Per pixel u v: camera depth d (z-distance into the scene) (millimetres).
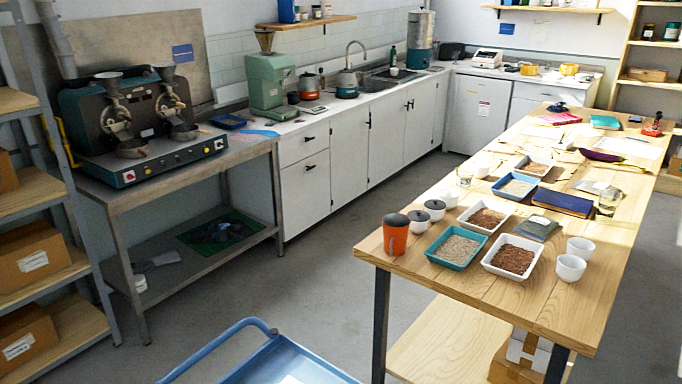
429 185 4181
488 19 4686
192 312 2689
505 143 2559
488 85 4317
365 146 3651
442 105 4607
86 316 2450
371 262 1612
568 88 3919
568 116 2944
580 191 2018
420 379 1888
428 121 4450
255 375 1108
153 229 2979
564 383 1862
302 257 3179
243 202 3289
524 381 1744
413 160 4424
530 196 1981
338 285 2899
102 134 2220
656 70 3814
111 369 2315
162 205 2983
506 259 1539
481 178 2143
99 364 2345
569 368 1931
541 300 1374
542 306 1350
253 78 3019
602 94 4298
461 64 4637
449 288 1436
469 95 4469
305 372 1115
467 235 1670
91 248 2176
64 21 2230
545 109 3135
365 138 3618
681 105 3943
